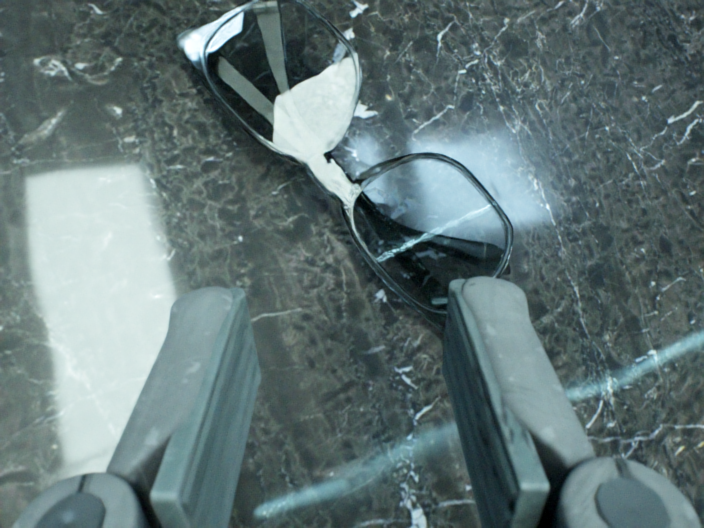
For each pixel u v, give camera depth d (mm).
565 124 230
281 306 172
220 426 81
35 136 161
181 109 178
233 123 182
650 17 266
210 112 181
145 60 178
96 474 65
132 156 169
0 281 149
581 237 217
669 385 213
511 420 71
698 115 259
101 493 63
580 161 227
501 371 77
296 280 176
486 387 76
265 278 173
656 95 253
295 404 166
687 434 209
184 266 166
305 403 167
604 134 236
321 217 184
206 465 75
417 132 205
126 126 171
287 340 170
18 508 137
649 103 250
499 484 71
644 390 208
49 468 142
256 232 175
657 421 206
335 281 180
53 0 173
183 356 83
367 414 172
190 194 172
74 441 145
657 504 58
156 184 169
